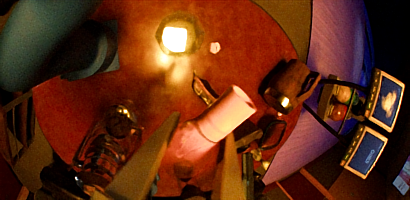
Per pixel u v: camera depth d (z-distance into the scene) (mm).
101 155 160
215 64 368
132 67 297
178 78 350
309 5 945
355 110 1685
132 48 279
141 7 244
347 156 498
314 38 1137
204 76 372
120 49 268
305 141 1959
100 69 224
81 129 295
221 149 121
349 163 487
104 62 217
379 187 1091
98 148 164
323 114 1035
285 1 859
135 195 64
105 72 274
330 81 657
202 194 350
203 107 409
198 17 300
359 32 1747
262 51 399
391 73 4207
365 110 406
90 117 297
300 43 1096
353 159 466
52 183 383
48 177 378
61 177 476
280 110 415
